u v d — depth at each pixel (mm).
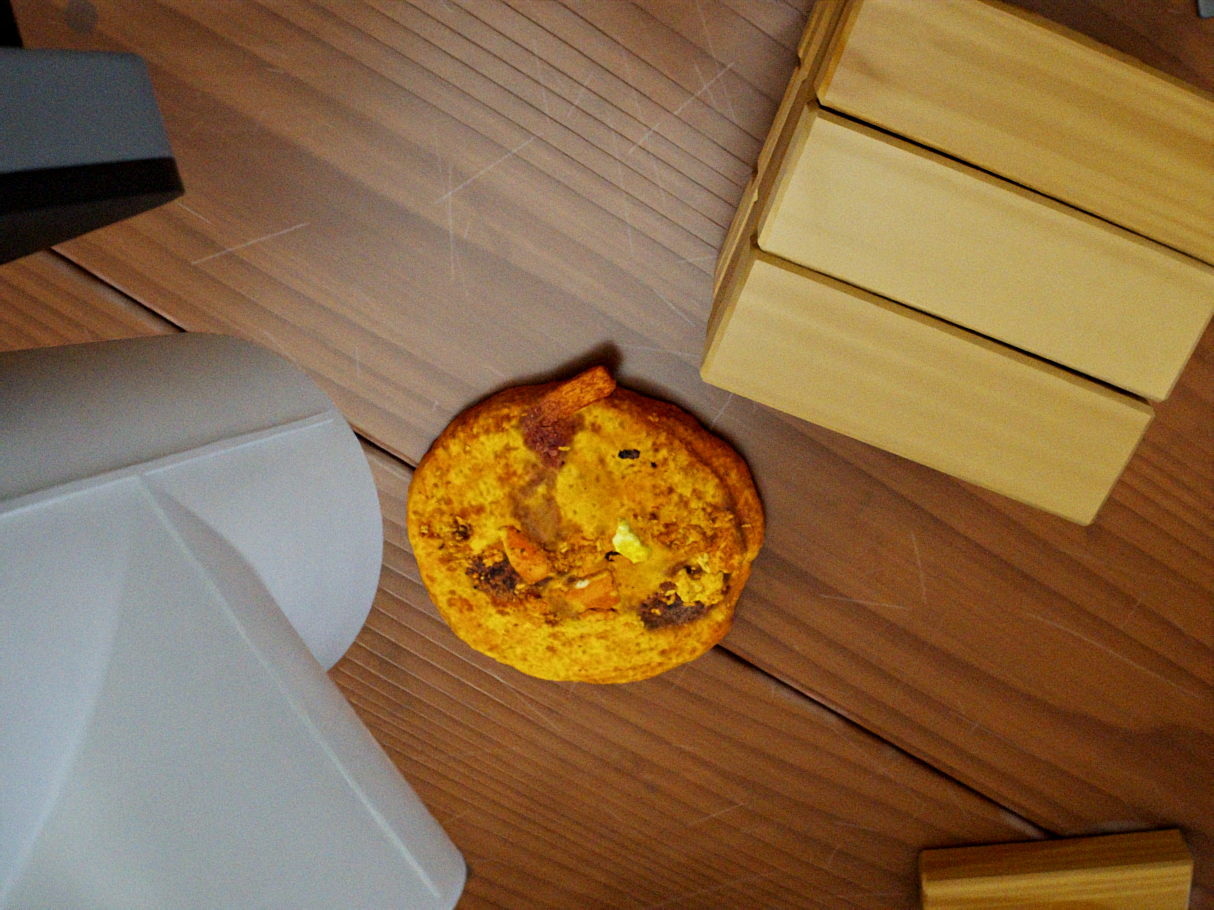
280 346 292
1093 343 194
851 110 184
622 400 280
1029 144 183
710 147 262
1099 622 299
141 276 289
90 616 52
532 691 325
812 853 338
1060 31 176
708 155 263
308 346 291
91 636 52
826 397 203
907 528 294
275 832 54
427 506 291
